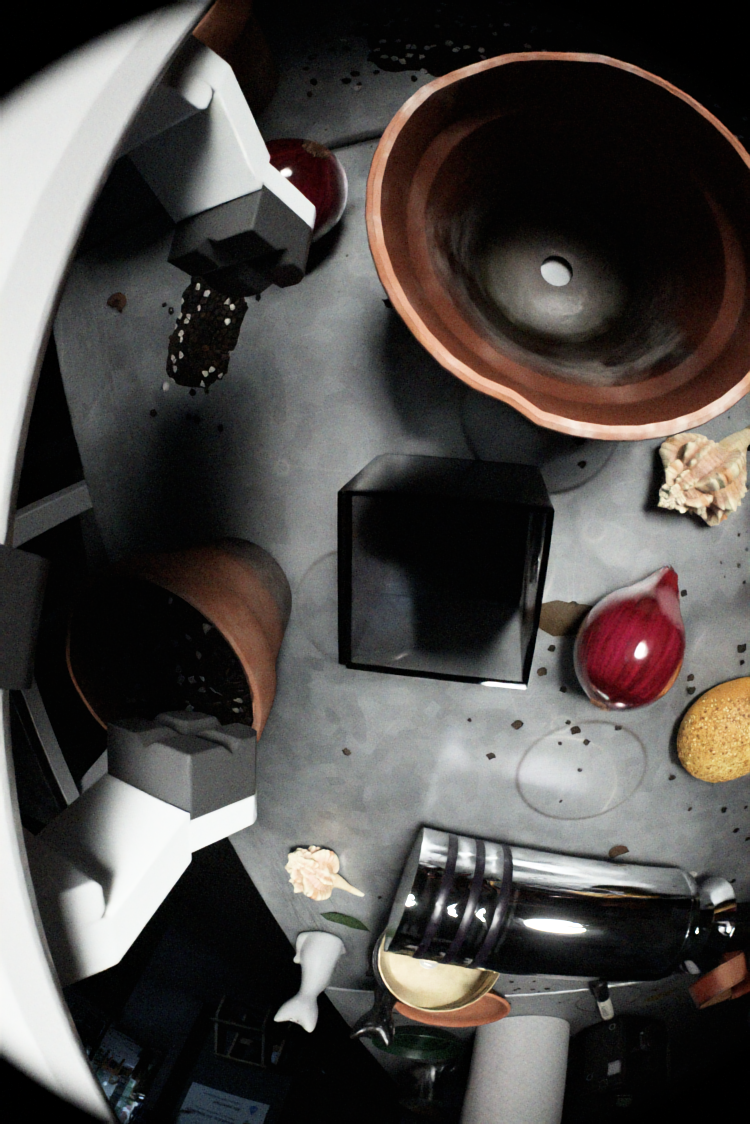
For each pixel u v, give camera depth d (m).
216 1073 2.265
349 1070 3.009
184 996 2.851
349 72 0.194
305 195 0.186
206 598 0.215
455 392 0.258
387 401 0.266
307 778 0.373
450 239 0.176
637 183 0.151
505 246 0.219
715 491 0.217
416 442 0.271
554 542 0.276
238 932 2.144
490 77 0.107
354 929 0.447
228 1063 2.355
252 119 0.059
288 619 0.309
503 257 0.221
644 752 0.312
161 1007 3.185
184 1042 2.440
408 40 0.177
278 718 0.356
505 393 0.142
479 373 0.143
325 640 0.325
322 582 0.311
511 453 0.263
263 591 0.270
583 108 0.119
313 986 0.406
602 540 0.270
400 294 0.137
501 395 0.143
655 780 0.319
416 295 0.145
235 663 0.239
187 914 2.184
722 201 0.119
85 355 0.286
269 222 0.069
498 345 0.172
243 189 0.066
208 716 0.085
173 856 0.061
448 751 0.339
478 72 0.103
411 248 0.151
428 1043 0.542
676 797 0.321
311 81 0.198
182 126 0.056
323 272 0.246
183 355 0.272
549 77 0.107
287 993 2.382
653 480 0.252
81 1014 3.647
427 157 0.137
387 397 0.265
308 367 0.267
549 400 0.154
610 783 0.326
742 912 0.341
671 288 0.172
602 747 0.316
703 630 0.274
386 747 0.347
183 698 0.248
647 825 0.335
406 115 0.114
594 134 0.134
